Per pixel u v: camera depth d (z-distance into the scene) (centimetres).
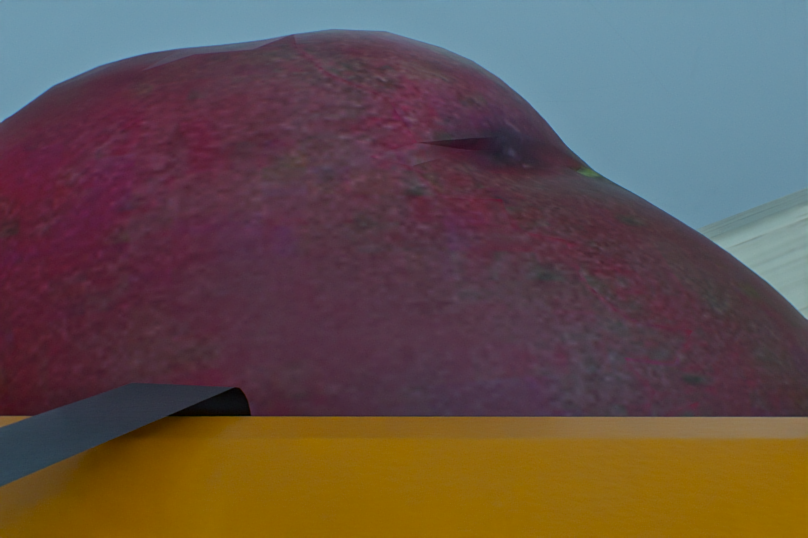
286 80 11.3
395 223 10.5
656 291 10.7
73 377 10.4
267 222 10.5
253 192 10.7
